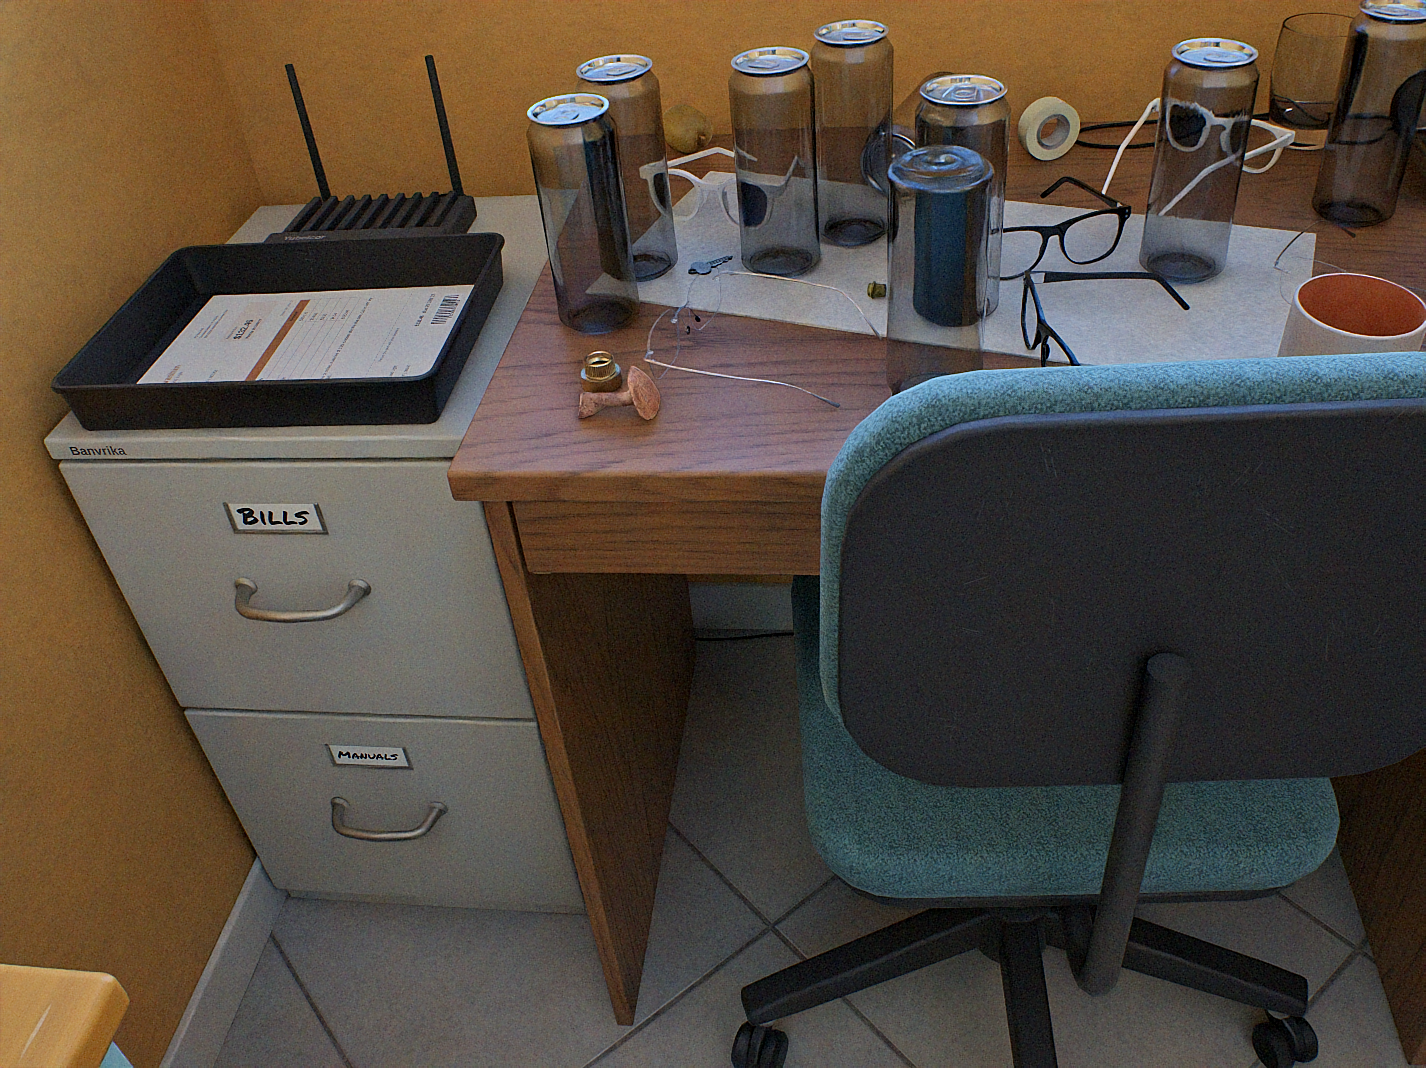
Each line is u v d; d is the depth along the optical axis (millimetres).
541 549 882
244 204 1385
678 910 1410
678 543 864
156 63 1209
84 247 1103
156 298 1141
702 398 874
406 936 1411
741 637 1752
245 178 1386
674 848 1479
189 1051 1253
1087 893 897
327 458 1011
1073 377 585
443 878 1366
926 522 607
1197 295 928
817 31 957
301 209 1363
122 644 1164
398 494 1016
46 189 1049
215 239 1325
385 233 1206
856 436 611
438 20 1275
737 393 876
